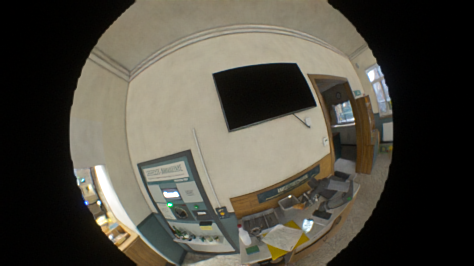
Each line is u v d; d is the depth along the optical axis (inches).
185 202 31.26
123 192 19.72
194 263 17.51
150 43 24.60
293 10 15.59
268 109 28.95
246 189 31.54
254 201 30.37
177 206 31.18
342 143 95.56
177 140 32.71
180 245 28.95
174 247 23.72
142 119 33.40
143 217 22.56
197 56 34.66
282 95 29.18
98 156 11.99
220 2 15.82
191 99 33.46
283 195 30.30
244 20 29.64
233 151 32.34
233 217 30.82
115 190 15.57
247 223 26.67
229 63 34.17
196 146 32.54
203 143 32.57
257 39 35.11
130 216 15.51
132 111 33.77
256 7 19.69
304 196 19.14
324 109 32.23
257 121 28.78
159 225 28.49
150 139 32.85
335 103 103.93
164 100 33.65
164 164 32.26
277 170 31.79
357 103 31.28
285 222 20.76
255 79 29.54
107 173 15.30
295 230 15.27
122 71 25.41
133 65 29.87
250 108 29.01
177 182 31.85
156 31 19.76
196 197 31.40
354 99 32.95
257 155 32.18
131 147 32.77
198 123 32.95
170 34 26.42
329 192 20.73
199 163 32.22
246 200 30.44
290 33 34.61
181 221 30.63
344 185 10.04
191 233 29.98
